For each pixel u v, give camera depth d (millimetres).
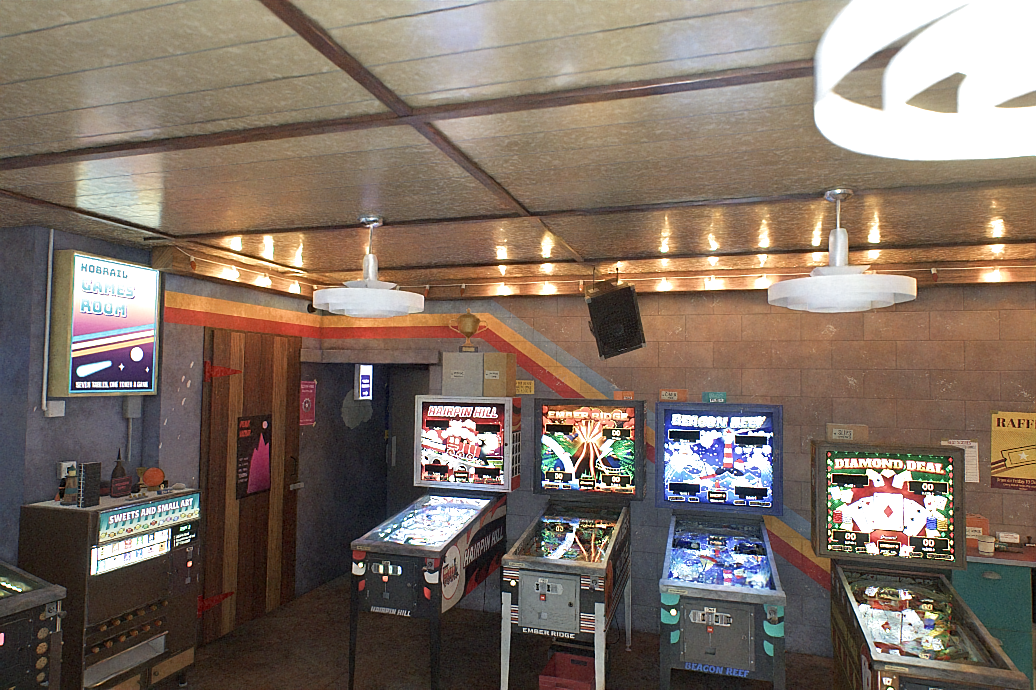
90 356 3880
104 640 3521
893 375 4601
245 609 5055
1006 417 4386
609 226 3514
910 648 3207
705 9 1452
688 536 4165
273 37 1600
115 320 4038
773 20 1493
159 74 1808
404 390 7415
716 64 1703
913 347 4570
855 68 1669
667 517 5030
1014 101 1904
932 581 3833
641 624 5055
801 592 4721
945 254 4149
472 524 4335
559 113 2029
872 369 4642
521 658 4543
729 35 1560
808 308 2806
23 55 1714
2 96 1972
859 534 3932
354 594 3947
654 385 5102
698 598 3196
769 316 4867
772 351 4850
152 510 3804
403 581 3850
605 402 4833
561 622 3552
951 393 4489
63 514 3491
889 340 4618
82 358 3832
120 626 3616
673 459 4284
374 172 2643
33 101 2005
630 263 4621
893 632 3363
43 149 2435
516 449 4925
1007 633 3931
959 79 1771
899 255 4200
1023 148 929
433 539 4208
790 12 1460
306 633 4931
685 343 5044
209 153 2448
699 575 3567
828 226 3447
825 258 4335
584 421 4644
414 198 3019
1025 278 4241
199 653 4557
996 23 648
